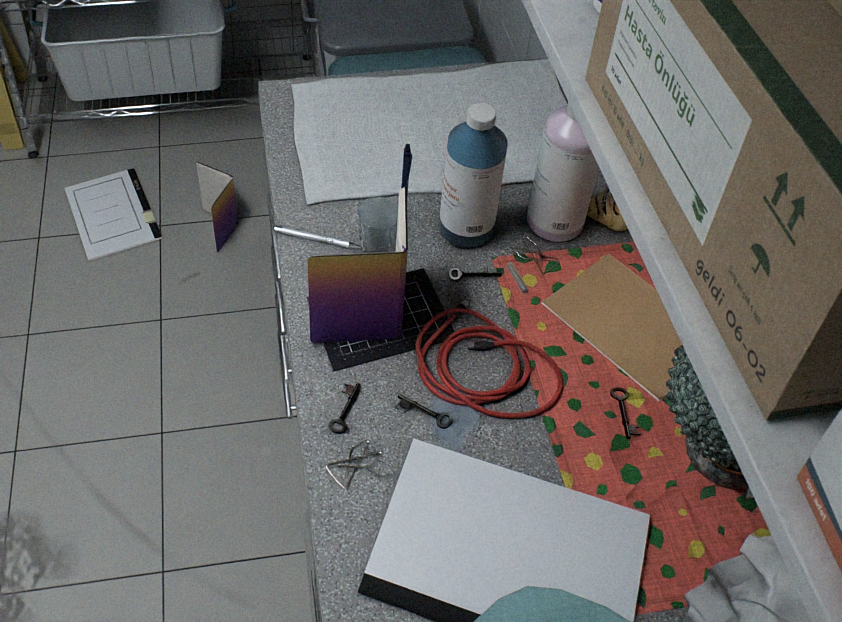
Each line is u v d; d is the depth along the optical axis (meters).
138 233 2.695
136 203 2.776
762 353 0.702
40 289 2.561
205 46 2.766
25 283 2.574
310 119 1.672
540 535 1.146
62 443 2.242
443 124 1.670
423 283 1.422
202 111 3.079
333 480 1.200
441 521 1.156
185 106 2.873
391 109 1.696
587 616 1.012
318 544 1.142
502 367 1.323
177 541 2.081
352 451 1.229
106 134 2.995
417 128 1.662
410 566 1.117
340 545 1.142
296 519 2.120
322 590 1.104
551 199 1.426
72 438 2.251
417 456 1.217
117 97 2.867
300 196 1.547
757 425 0.705
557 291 1.412
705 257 0.772
